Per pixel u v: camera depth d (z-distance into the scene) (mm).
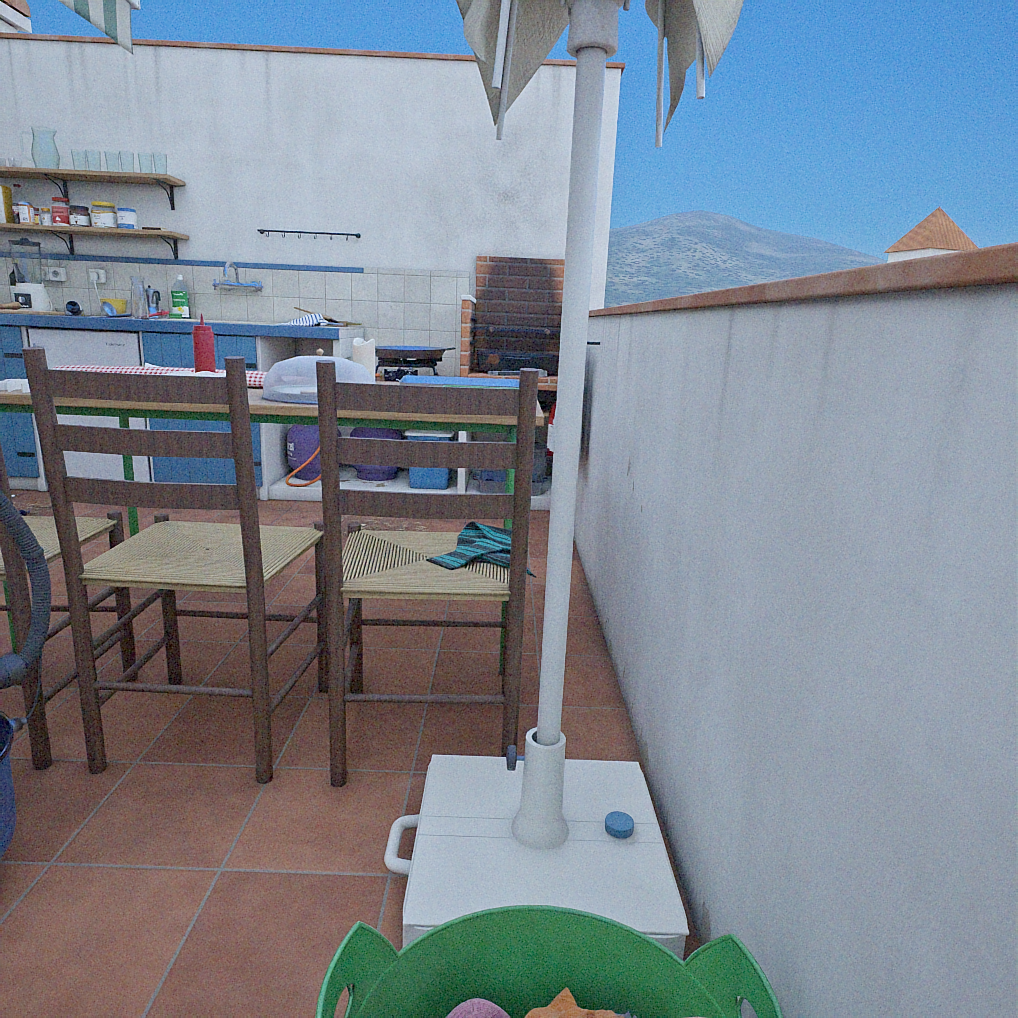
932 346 585
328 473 1301
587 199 947
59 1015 988
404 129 3861
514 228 3989
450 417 1757
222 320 4100
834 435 752
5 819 1157
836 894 708
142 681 1881
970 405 534
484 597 1416
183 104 3827
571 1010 831
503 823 1226
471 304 3651
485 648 2158
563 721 1778
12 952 1081
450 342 4134
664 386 1563
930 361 587
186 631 2184
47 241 4001
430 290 4061
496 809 1260
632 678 1789
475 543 1647
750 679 968
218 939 1119
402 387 1254
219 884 1226
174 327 3494
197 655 2036
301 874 1256
